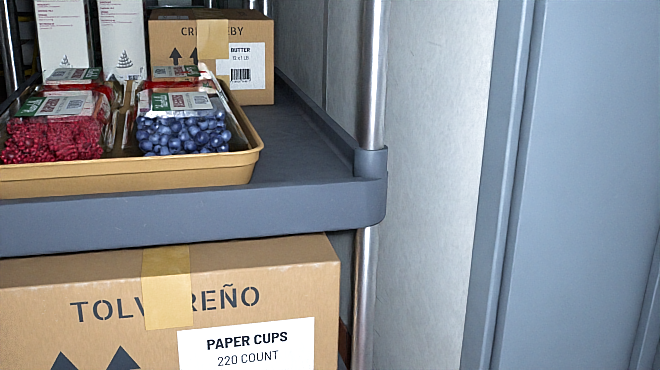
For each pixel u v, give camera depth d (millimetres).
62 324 616
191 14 1040
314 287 669
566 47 492
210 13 1061
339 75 990
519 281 555
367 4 574
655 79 527
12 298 595
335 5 983
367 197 620
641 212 571
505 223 545
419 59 701
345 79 962
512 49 502
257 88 1007
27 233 546
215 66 980
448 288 673
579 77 504
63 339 621
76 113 606
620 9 495
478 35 575
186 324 647
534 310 572
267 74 1004
